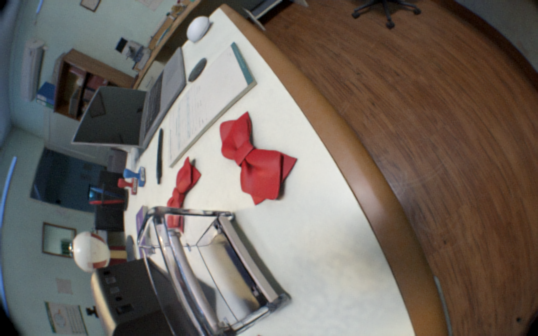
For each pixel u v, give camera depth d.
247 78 0.209
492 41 0.333
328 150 0.138
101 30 0.959
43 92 0.748
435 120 0.615
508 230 0.247
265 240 0.148
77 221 1.419
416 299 0.069
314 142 0.146
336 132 0.138
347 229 0.114
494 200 0.349
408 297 0.073
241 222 0.168
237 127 0.186
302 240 0.130
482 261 0.308
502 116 0.353
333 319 0.095
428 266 0.078
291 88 0.175
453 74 0.560
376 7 0.905
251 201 0.168
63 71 0.837
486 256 0.301
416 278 0.075
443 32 0.588
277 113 0.177
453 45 0.550
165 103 0.363
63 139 1.445
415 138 0.667
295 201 0.143
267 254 0.143
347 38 1.000
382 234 0.099
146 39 1.378
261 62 0.215
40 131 1.093
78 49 0.910
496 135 0.381
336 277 0.107
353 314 0.089
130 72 1.580
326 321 0.097
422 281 0.072
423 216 0.571
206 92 0.262
